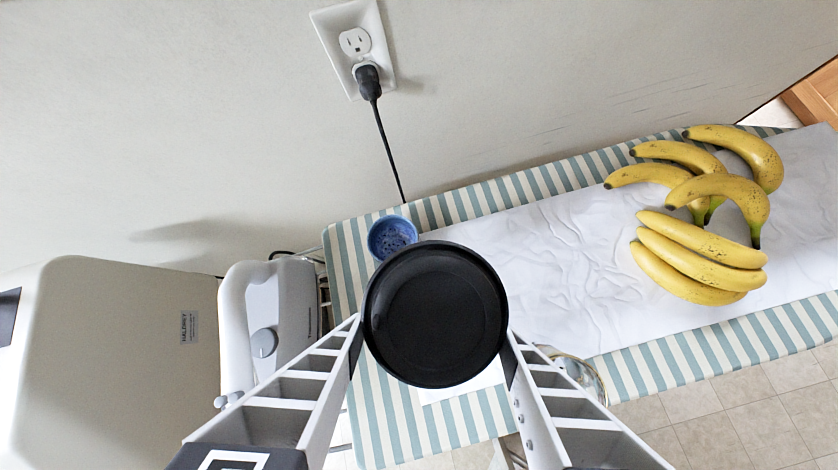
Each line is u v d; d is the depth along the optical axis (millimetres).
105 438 383
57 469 333
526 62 384
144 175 396
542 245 437
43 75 249
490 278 146
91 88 270
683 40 423
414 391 394
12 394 322
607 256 423
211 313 612
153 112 310
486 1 292
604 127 620
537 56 379
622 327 393
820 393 1058
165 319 510
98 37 234
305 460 84
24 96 261
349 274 453
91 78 262
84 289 406
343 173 523
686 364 376
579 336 394
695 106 638
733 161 451
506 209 463
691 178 396
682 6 363
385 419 387
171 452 459
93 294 415
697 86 558
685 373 373
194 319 567
